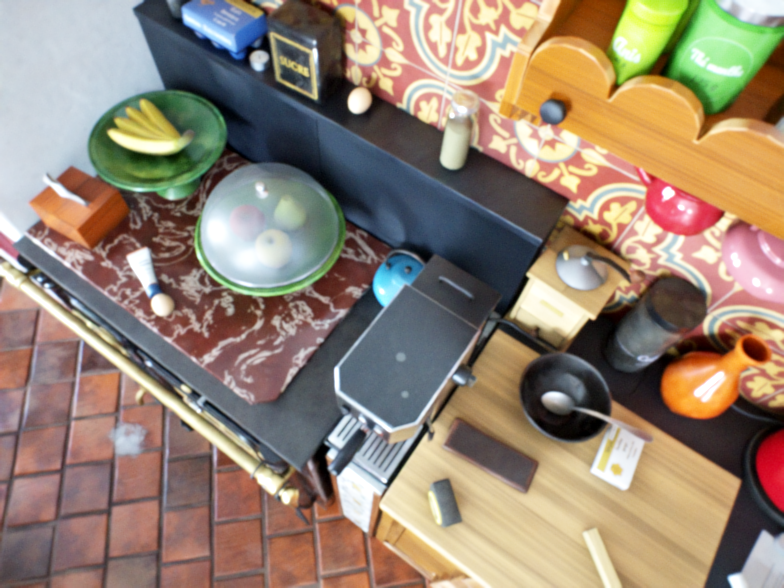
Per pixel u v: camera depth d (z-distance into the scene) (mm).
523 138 964
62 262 1239
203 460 1868
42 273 1303
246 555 1734
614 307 1148
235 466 1868
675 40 624
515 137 973
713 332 1030
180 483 1829
